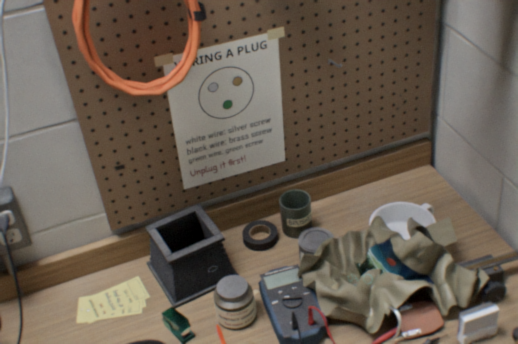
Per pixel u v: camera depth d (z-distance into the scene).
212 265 1.278
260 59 1.222
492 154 1.309
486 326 1.146
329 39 1.251
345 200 1.456
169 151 1.261
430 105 1.459
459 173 1.445
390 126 1.418
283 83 1.268
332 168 1.444
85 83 1.131
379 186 1.480
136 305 1.282
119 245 1.341
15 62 1.097
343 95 1.332
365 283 1.219
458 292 1.202
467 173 1.414
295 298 1.204
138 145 1.231
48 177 1.230
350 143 1.405
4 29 1.063
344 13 1.233
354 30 1.260
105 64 1.125
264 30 1.194
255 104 1.270
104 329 1.246
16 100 1.131
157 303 1.283
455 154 1.438
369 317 1.204
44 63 1.114
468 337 1.140
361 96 1.349
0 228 1.162
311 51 1.252
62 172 1.234
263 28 1.192
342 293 1.186
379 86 1.351
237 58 1.205
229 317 1.197
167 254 1.233
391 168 1.488
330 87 1.310
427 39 1.330
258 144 1.322
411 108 1.411
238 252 1.366
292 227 1.362
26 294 1.326
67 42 1.083
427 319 1.177
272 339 1.197
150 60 1.150
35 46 1.094
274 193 1.409
